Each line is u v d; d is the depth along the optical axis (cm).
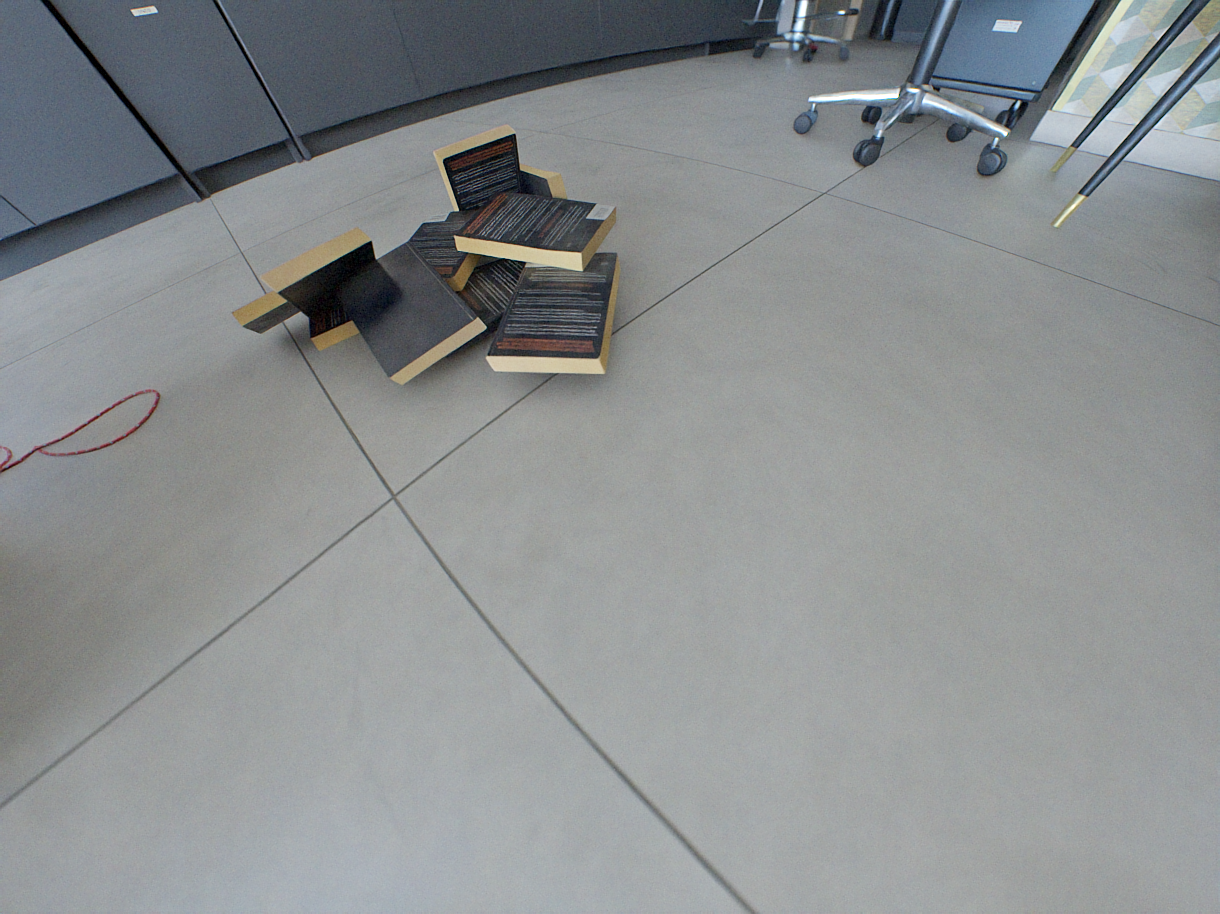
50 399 46.6
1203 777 17.3
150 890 16.9
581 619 26.5
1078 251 54.6
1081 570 25.2
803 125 94.4
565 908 16.9
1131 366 38.0
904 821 18.0
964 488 30.4
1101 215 63.3
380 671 24.5
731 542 29.3
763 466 33.2
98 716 22.3
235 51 92.4
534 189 55.2
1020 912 15.2
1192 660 20.8
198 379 46.3
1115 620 22.9
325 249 35.0
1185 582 23.8
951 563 26.7
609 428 36.7
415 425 38.3
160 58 83.0
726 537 29.6
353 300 40.3
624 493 32.5
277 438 38.5
